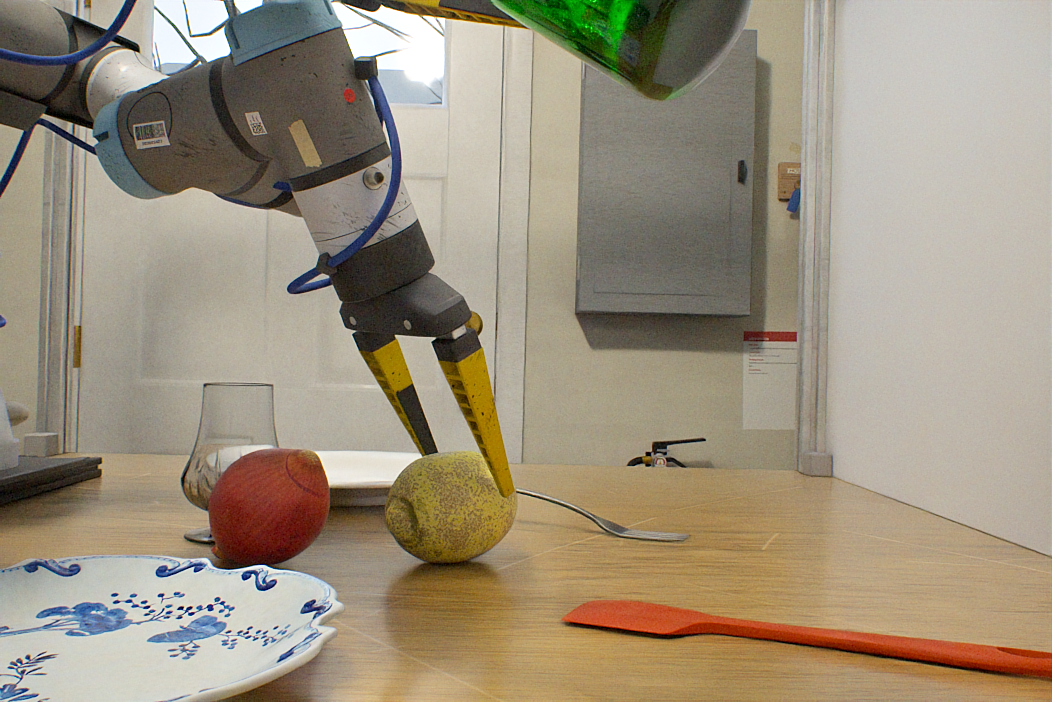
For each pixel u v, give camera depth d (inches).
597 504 33.81
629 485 39.22
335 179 20.29
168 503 31.58
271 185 23.65
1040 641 18.05
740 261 75.83
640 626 17.85
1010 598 21.41
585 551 25.44
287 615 15.60
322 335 80.05
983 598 21.34
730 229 75.84
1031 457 27.39
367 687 14.61
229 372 79.87
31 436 43.85
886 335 38.28
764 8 80.49
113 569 17.77
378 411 79.76
